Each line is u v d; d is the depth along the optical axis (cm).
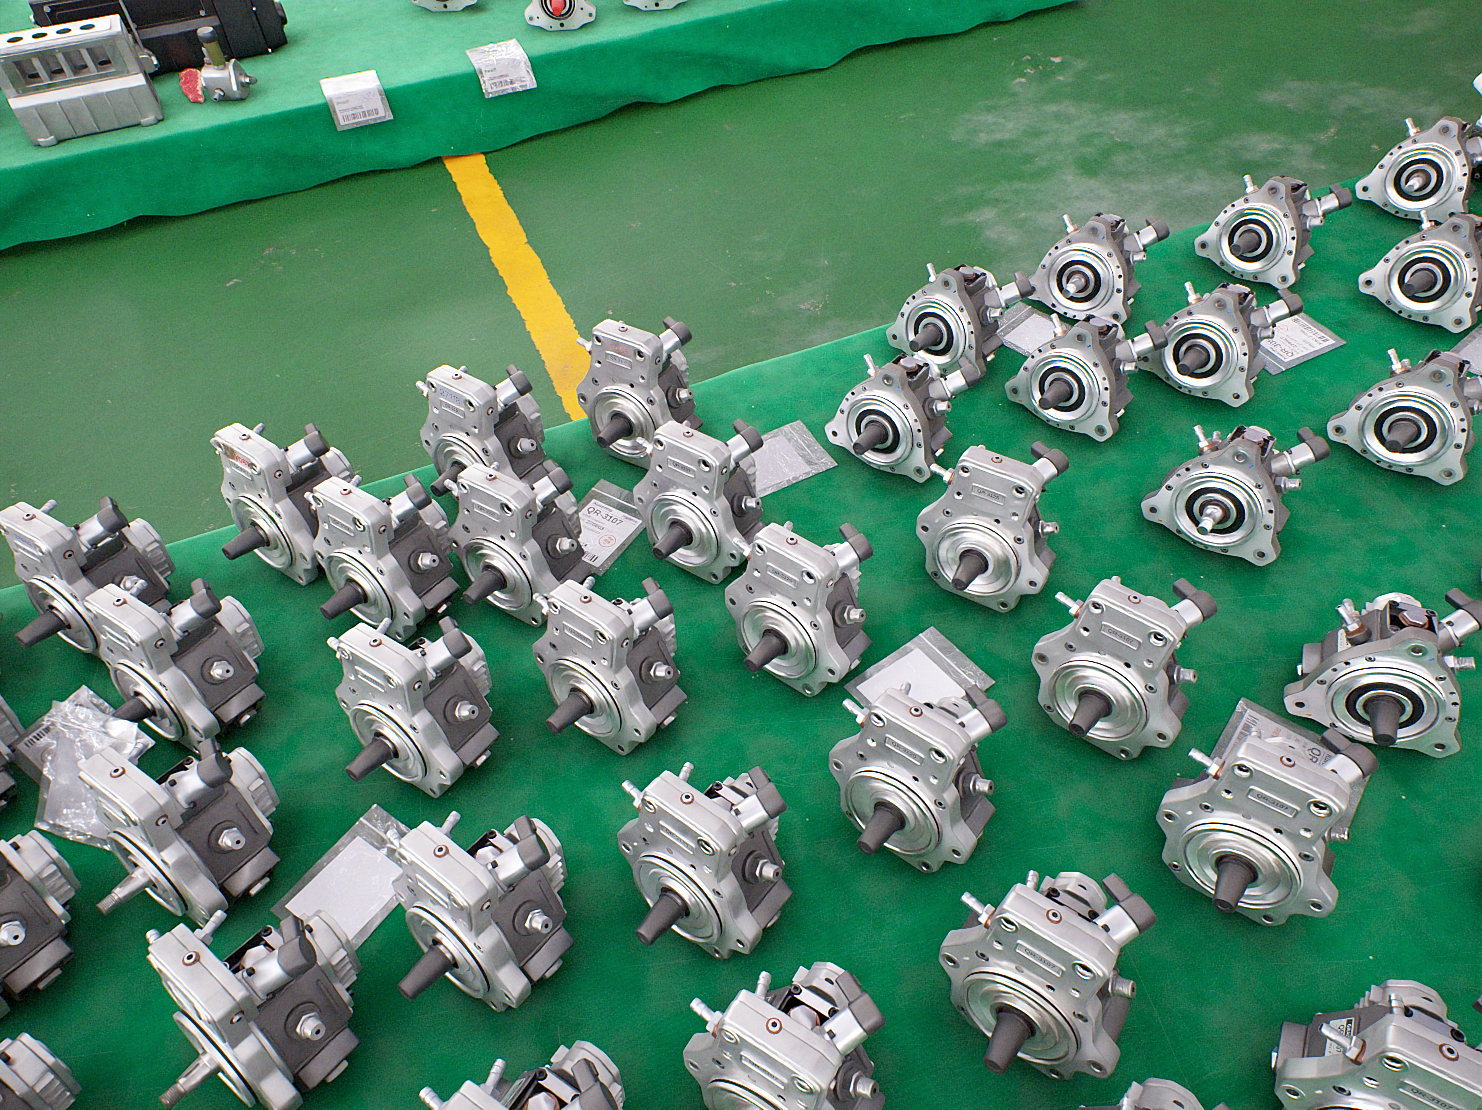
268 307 195.5
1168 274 166.4
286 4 244.2
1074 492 137.2
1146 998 96.8
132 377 183.8
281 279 201.1
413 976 92.1
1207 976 97.9
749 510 125.3
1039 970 84.4
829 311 188.8
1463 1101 75.1
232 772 97.2
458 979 97.2
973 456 115.0
